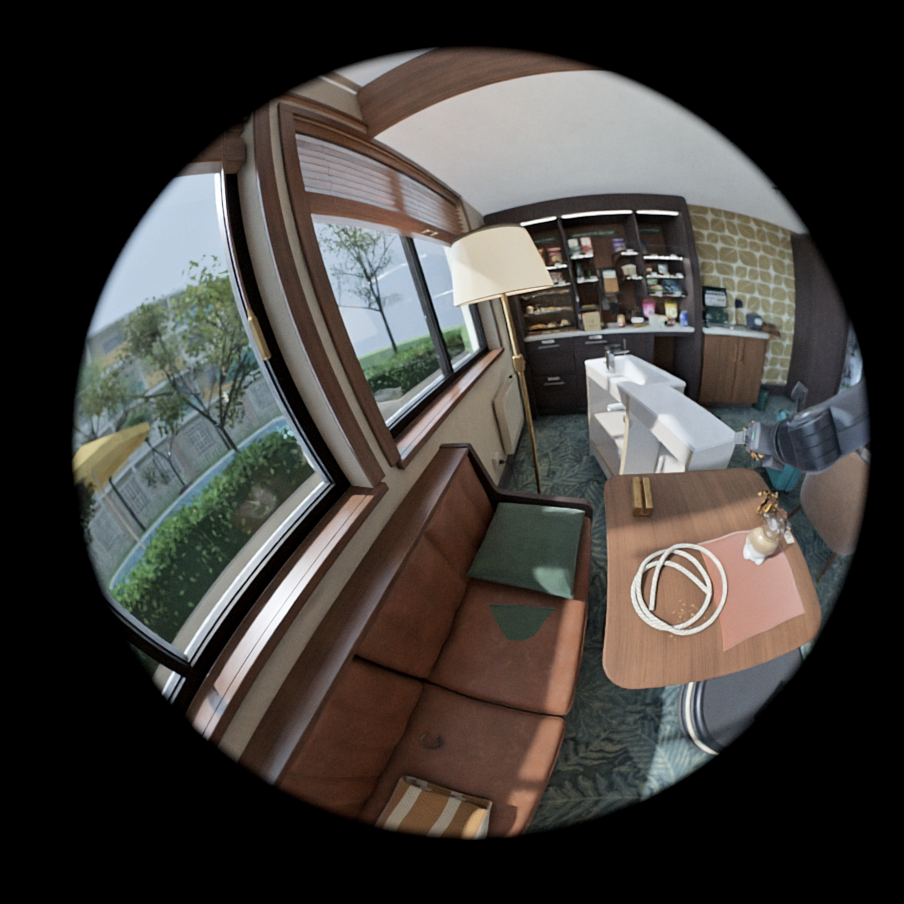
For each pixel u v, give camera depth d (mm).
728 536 373
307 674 299
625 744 317
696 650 223
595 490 1581
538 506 939
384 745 284
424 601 582
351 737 236
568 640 550
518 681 479
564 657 507
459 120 440
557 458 2001
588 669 685
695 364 1659
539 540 771
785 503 734
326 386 513
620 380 1129
